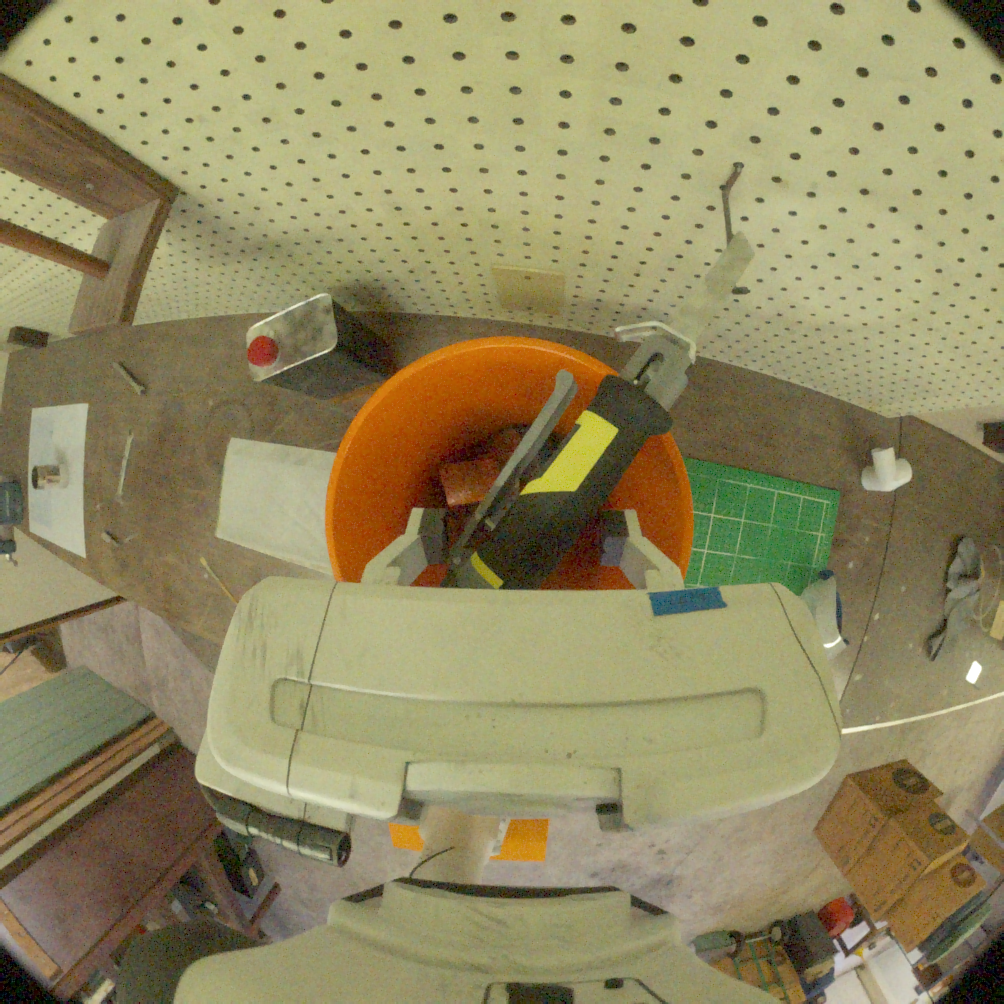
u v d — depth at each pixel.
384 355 0.516
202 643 1.654
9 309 0.347
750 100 0.107
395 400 0.299
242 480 0.582
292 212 0.276
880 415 0.490
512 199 0.253
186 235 0.289
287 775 0.085
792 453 0.514
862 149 0.099
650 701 0.100
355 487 0.318
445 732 0.099
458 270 0.393
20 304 0.344
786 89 0.090
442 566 0.455
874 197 0.126
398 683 0.107
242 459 0.580
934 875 0.500
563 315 0.481
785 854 1.457
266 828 0.081
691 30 0.079
